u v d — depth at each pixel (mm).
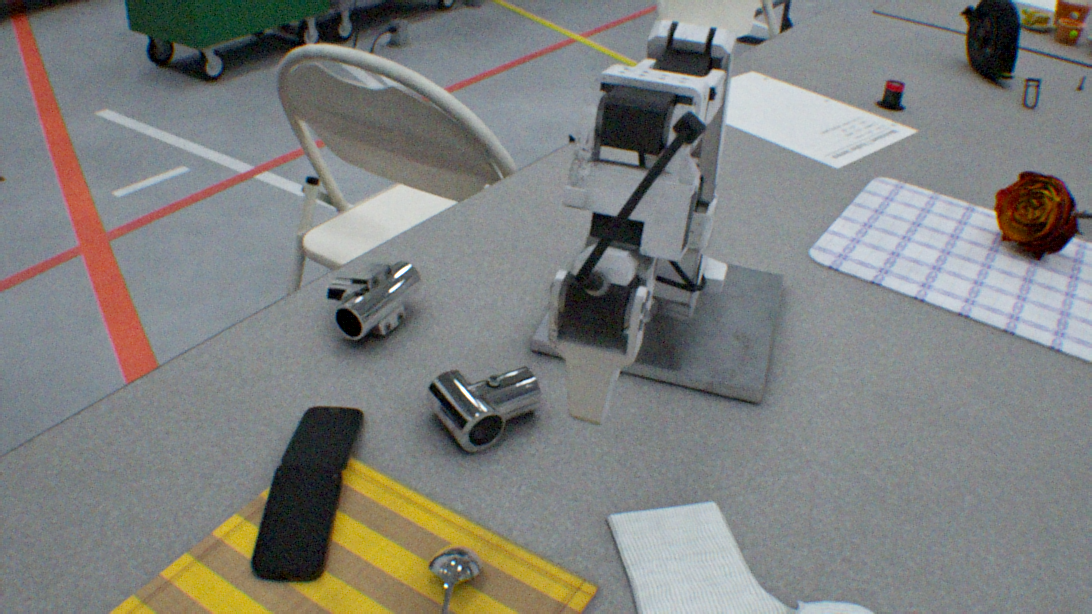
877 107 1214
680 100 421
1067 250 871
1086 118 1255
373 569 490
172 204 2427
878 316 749
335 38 3737
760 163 1016
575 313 407
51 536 495
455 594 478
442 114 1083
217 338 674
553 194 916
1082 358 705
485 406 572
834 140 1092
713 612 477
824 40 1497
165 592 464
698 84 419
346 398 622
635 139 400
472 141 1098
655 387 651
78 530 501
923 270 817
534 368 664
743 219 891
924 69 1396
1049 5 1957
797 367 681
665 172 422
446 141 1111
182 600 461
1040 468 590
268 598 467
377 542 507
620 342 423
